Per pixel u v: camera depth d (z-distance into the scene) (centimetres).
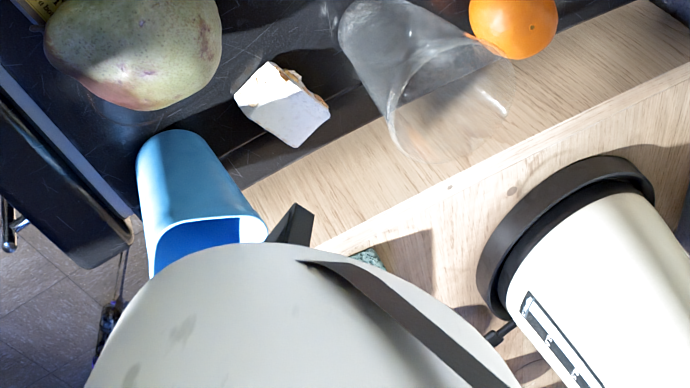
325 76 36.0
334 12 32.3
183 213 29.9
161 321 6.8
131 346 6.7
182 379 5.9
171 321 6.7
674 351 33.5
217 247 8.0
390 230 40.7
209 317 6.6
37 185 37.0
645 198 40.4
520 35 30.5
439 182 38.3
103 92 26.9
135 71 25.2
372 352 6.3
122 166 37.4
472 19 31.8
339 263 7.4
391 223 40.2
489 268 45.1
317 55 34.6
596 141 38.6
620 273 36.7
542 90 38.0
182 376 5.9
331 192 41.7
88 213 40.1
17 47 28.8
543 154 38.4
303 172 43.7
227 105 35.9
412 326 6.4
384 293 6.9
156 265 34.8
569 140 37.8
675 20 35.5
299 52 34.1
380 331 6.6
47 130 35.2
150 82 25.8
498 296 49.4
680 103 37.1
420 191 38.6
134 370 6.3
